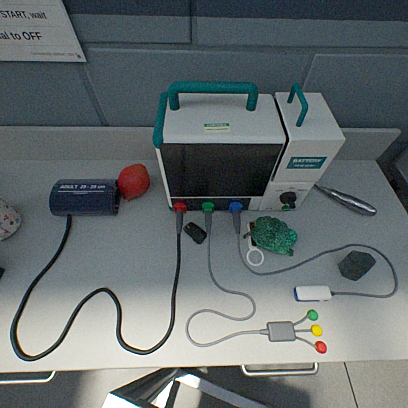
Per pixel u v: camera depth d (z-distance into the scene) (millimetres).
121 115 520
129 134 532
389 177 740
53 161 596
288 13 368
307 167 393
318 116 373
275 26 383
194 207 494
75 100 488
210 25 379
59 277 429
